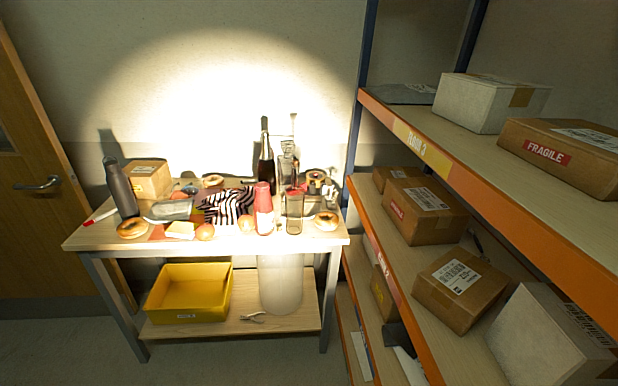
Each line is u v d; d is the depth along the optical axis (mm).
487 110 603
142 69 1142
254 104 1252
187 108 1240
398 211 961
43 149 1092
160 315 1376
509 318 559
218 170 1420
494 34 972
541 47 796
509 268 835
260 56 1147
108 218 1107
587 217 353
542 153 471
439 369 576
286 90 1228
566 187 423
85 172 1374
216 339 1585
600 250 298
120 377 1398
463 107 671
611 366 420
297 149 1387
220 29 1085
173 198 1248
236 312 1502
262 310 1519
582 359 417
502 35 936
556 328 459
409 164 1482
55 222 1284
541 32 796
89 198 1456
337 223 1087
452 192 1220
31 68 1111
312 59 1167
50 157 1112
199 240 983
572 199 391
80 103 1197
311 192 1307
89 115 1226
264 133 1127
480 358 598
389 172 1226
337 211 1205
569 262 301
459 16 1119
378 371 953
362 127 1348
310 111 1287
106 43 1083
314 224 1118
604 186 380
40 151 1096
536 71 812
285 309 1529
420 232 869
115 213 1137
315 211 1192
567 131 476
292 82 1212
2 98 981
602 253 294
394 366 969
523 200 384
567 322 462
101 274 1095
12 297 1534
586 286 285
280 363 1483
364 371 1328
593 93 664
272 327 1434
